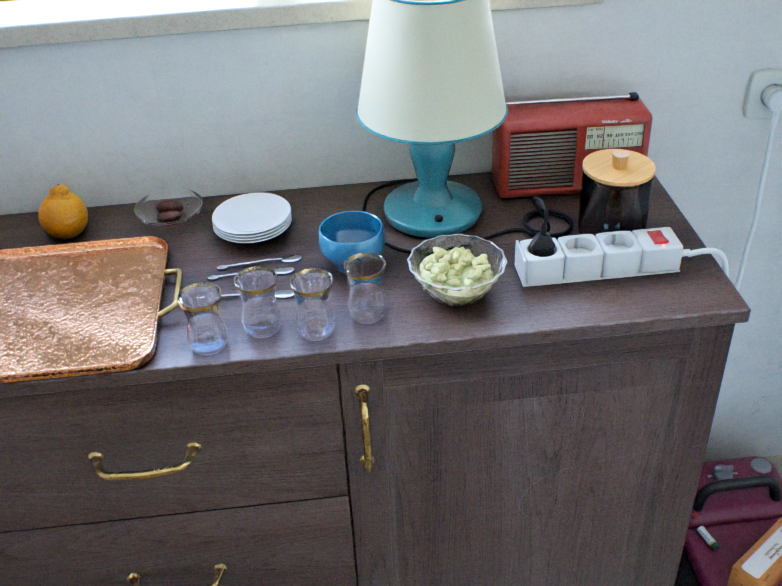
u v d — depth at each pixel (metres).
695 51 1.437
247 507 1.312
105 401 1.169
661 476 1.385
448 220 1.353
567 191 1.432
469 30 1.179
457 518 1.380
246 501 1.304
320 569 1.409
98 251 1.347
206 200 1.465
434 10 1.154
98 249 1.351
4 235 1.399
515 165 1.398
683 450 1.352
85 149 1.410
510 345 1.180
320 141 1.450
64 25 1.278
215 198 1.469
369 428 1.194
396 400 1.237
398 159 1.484
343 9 1.313
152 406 1.183
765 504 1.766
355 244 1.242
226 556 1.367
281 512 1.326
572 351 1.215
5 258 1.340
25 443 1.194
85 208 1.377
